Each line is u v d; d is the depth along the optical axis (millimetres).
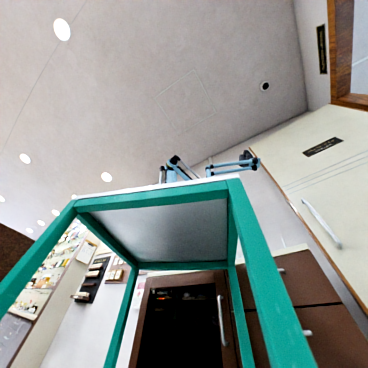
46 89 1690
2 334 1492
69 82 1631
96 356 953
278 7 1101
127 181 2629
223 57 1393
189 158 2232
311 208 711
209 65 1452
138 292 1158
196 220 409
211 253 542
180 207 378
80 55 1448
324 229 650
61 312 1457
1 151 2402
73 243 2908
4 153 2427
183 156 2218
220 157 2040
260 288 143
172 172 766
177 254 567
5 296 207
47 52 1432
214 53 1378
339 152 844
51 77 1598
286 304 126
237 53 1357
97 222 458
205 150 2124
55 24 1271
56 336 1303
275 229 946
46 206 3439
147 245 536
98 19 1246
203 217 398
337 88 1107
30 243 729
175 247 527
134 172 2484
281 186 977
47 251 288
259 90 1556
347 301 535
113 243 516
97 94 1715
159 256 595
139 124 1945
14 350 1164
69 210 361
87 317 1277
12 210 3787
